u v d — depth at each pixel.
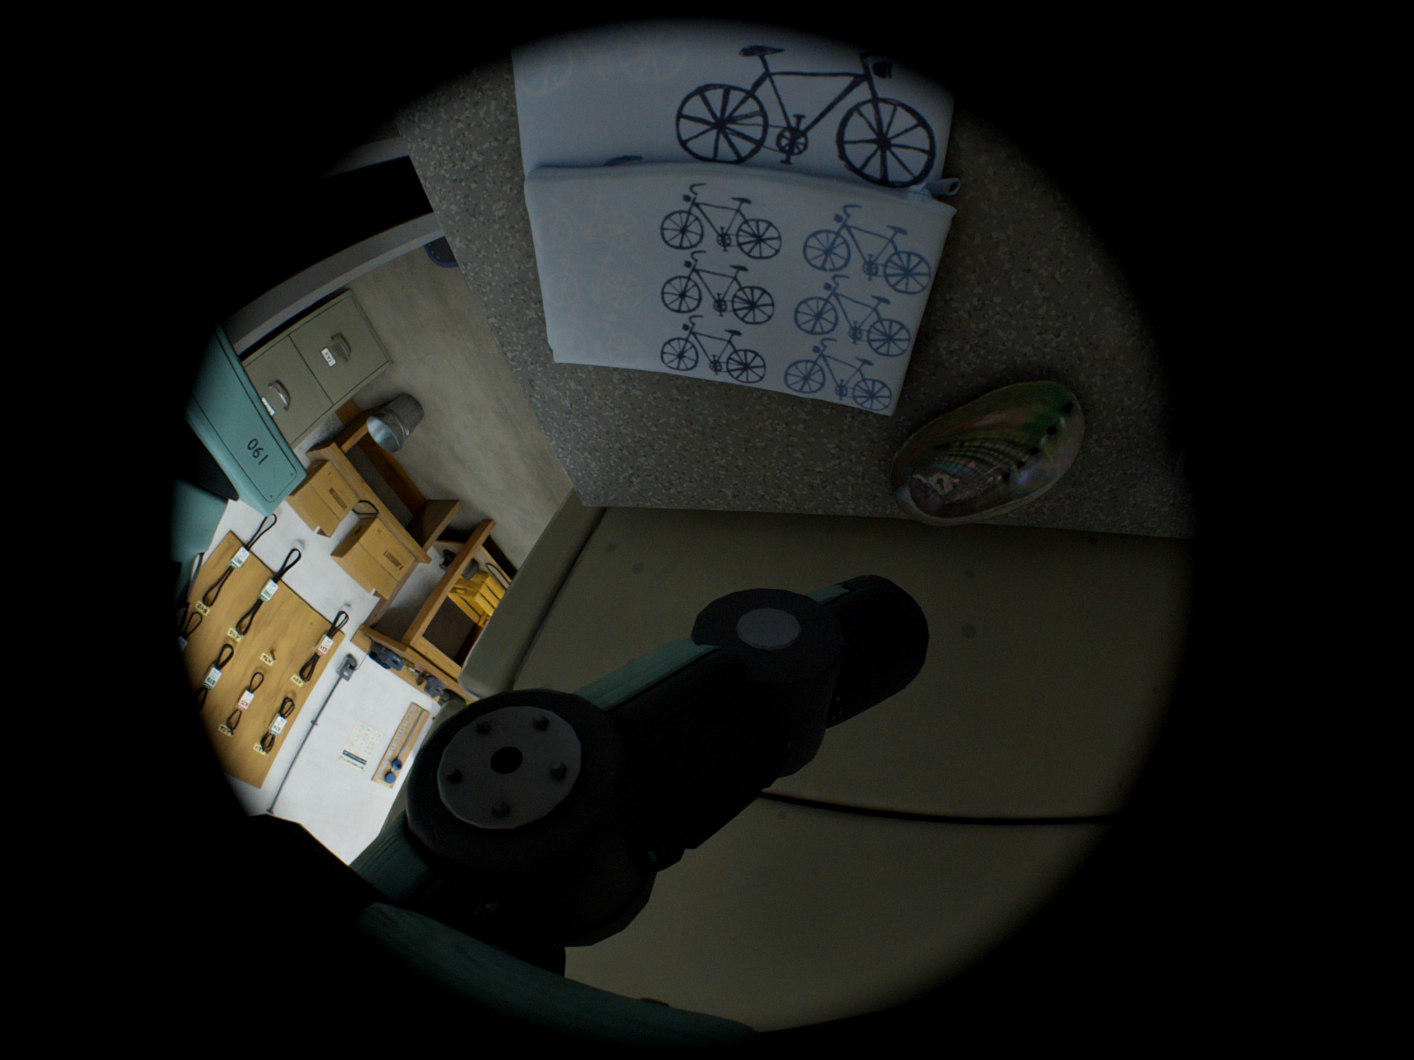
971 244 0.124
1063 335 0.132
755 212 0.135
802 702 0.055
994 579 0.232
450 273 1.136
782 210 0.130
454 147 0.140
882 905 0.137
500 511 2.183
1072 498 0.187
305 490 1.431
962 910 0.122
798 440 0.231
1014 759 0.160
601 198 0.142
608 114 0.117
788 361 0.180
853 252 0.133
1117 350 0.122
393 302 1.274
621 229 0.153
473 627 2.769
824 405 0.209
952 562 0.251
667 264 0.162
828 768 0.191
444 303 1.238
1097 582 0.202
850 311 0.153
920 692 0.203
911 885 0.139
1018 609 0.213
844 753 0.194
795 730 0.058
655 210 0.144
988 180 0.101
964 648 0.210
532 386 0.258
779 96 0.101
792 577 0.280
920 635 0.068
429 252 0.826
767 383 0.191
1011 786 0.152
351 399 1.815
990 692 0.188
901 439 0.208
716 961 0.136
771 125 0.111
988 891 0.123
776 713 0.053
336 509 1.606
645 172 0.131
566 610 0.311
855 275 0.140
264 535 1.425
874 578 0.077
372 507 1.747
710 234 0.148
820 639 0.061
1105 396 0.140
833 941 0.131
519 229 0.175
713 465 0.266
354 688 1.891
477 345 1.356
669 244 0.155
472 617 2.650
